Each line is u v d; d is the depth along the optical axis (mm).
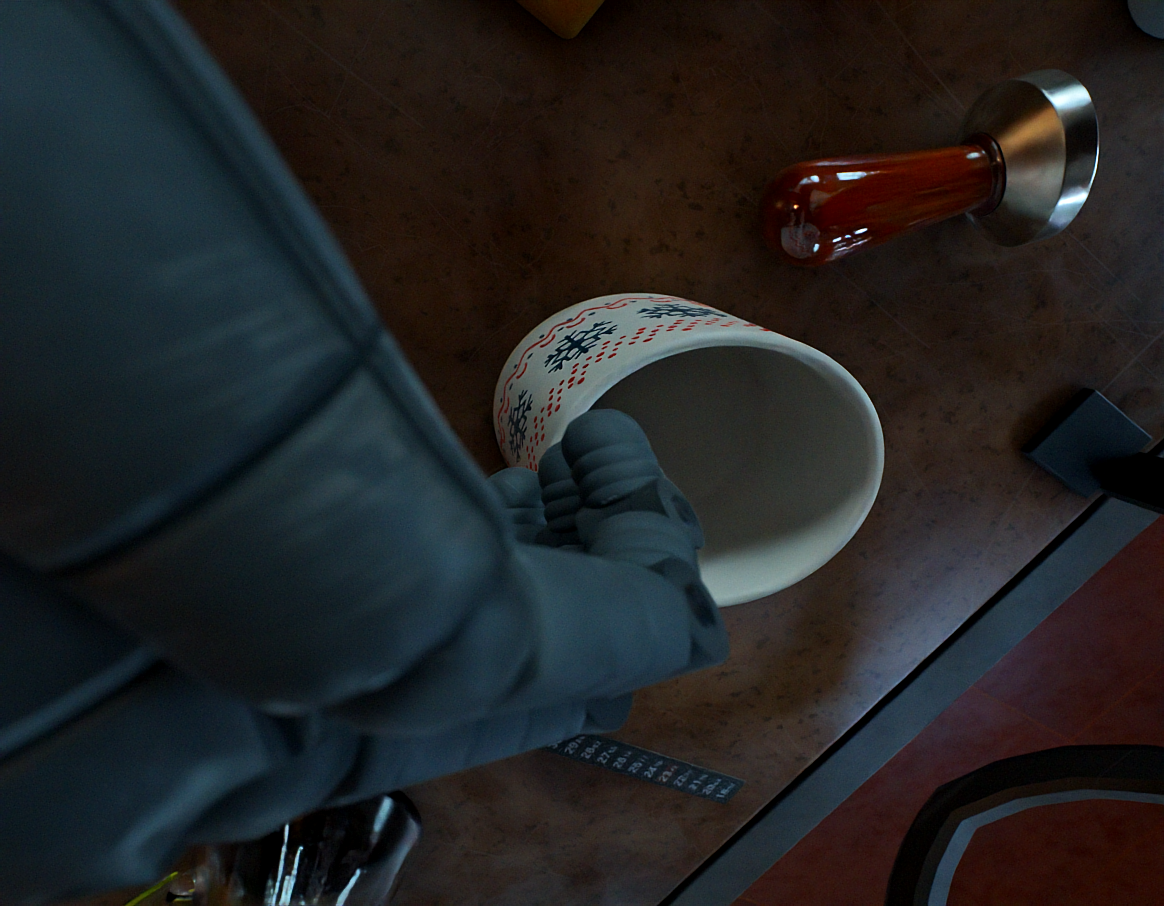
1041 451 294
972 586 322
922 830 308
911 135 244
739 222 244
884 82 236
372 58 207
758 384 250
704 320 174
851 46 230
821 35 227
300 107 208
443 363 242
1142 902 1461
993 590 326
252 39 200
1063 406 296
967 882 1379
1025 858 1383
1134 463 303
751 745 332
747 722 327
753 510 229
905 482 295
